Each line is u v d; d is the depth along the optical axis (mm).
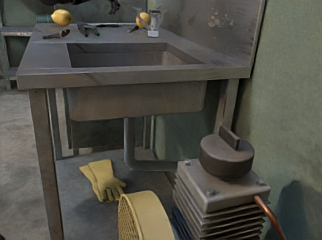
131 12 1417
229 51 747
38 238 1222
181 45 874
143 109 656
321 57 506
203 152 440
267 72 642
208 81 906
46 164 623
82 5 1330
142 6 1422
